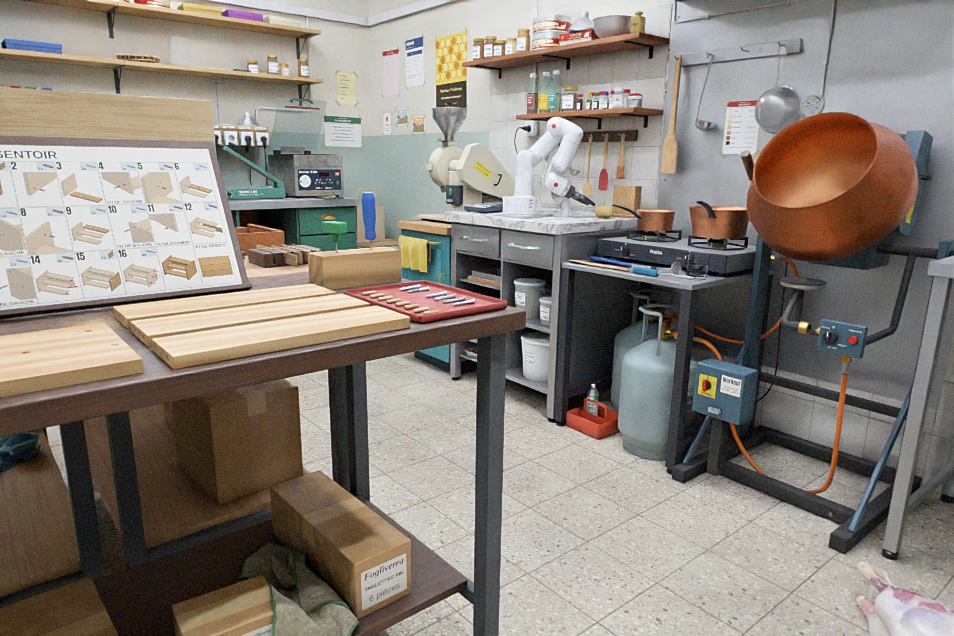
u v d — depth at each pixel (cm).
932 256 201.8
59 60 344.4
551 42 313.8
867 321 238.9
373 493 224.2
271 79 415.6
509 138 371.4
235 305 111.8
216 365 84.7
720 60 266.0
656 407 244.1
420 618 163.3
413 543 150.0
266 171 411.2
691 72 278.6
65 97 202.1
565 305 269.6
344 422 174.1
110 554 187.9
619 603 169.8
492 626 134.6
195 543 155.0
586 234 275.5
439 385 332.8
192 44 397.4
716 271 237.5
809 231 191.5
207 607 113.0
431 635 157.5
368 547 126.8
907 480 183.5
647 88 296.5
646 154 302.0
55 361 79.6
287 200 389.0
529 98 331.1
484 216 296.2
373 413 294.9
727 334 283.4
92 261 115.2
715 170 276.6
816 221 188.9
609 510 215.2
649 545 195.8
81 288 113.0
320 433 272.7
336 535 130.7
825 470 245.4
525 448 260.9
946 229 216.0
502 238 293.1
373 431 275.3
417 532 201.0
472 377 345.7
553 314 275.8
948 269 167.6
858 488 232.0
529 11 346.4
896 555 189.5
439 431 276.2
